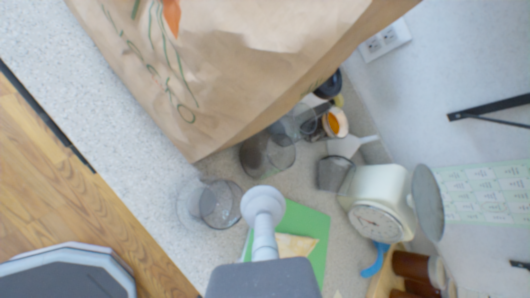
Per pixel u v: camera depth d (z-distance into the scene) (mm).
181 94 212
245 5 135
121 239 983
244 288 55
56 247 782
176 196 340
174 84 211
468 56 436
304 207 490
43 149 890
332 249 530
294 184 498
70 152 938
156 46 189
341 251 549
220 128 225
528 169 471
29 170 854
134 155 316
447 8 418
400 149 634
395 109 582
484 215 582
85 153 284
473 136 503
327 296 489
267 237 139
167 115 285
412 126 578
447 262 746
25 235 813
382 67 547
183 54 170
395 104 575
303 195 508
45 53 280
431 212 501
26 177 845
